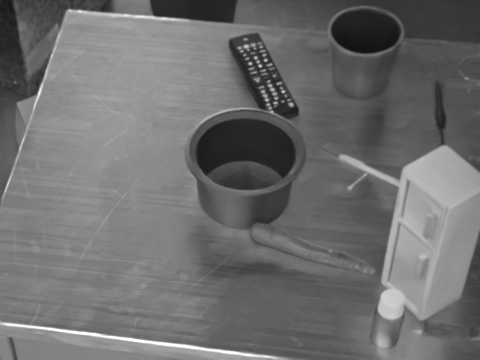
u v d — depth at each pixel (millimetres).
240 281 1420
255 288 1412
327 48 1686
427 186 1225
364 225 1468
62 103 1638
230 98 1628
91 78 1668
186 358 1382
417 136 1564
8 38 2695
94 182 1537
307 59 1673
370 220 1473
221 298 1405
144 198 1515
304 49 1687
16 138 2545
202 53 1692
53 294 1420
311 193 1507
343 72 1576
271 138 1495
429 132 1568
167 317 1390
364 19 1605
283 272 1426
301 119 1595
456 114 1587
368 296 1396
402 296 1293
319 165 1538
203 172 1517
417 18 2944
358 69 1556
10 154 2702
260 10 2993
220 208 1450
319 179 1522
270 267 1432
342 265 1413
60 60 1696
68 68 1684
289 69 1661
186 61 1682
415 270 1312
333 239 1456
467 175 1232
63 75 1675
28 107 2421
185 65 1677
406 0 2992
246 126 1496
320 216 1481
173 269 1437
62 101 1640
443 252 1268
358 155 1546
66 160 1566
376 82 1585
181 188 1523
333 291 1404
